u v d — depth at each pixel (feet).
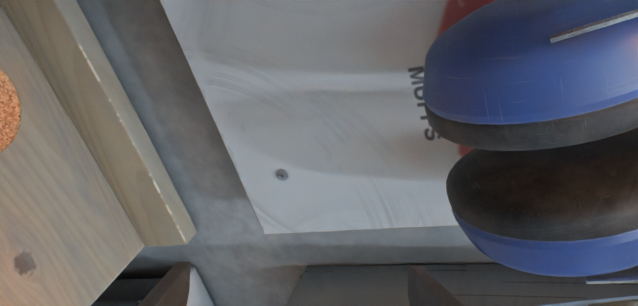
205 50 1.120
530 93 0.670
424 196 1.137
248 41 1.077
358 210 1.212
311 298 1.400
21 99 1.296
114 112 1.345
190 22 1.097
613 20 0.629
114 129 1.375
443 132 0.781
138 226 1.542
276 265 1.568
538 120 0.681
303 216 1.273
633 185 0.741
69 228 1.371
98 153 1.438
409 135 1.073
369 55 1.012
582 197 0.747
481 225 0.817
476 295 1.244
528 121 0.685
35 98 1.327
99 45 1.320
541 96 0.667
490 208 0.797
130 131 1.376
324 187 1.209
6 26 1.287
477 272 1.304
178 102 1.369
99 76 1.309
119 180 1.467
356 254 1.448
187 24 1.101
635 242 0.747
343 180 1.182
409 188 1.139
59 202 1.353
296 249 1.509
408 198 1.153
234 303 1.717
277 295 1.634
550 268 0.798
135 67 1.354
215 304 1.750
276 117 1.151
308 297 1.407
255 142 1.204
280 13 1.025
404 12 0.951
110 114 1.352
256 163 1.234
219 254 1.620
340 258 1.474
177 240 1.522
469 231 0.853
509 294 1.219
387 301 1.309
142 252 1.727
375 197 1.179
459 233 1.308
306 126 1.139
